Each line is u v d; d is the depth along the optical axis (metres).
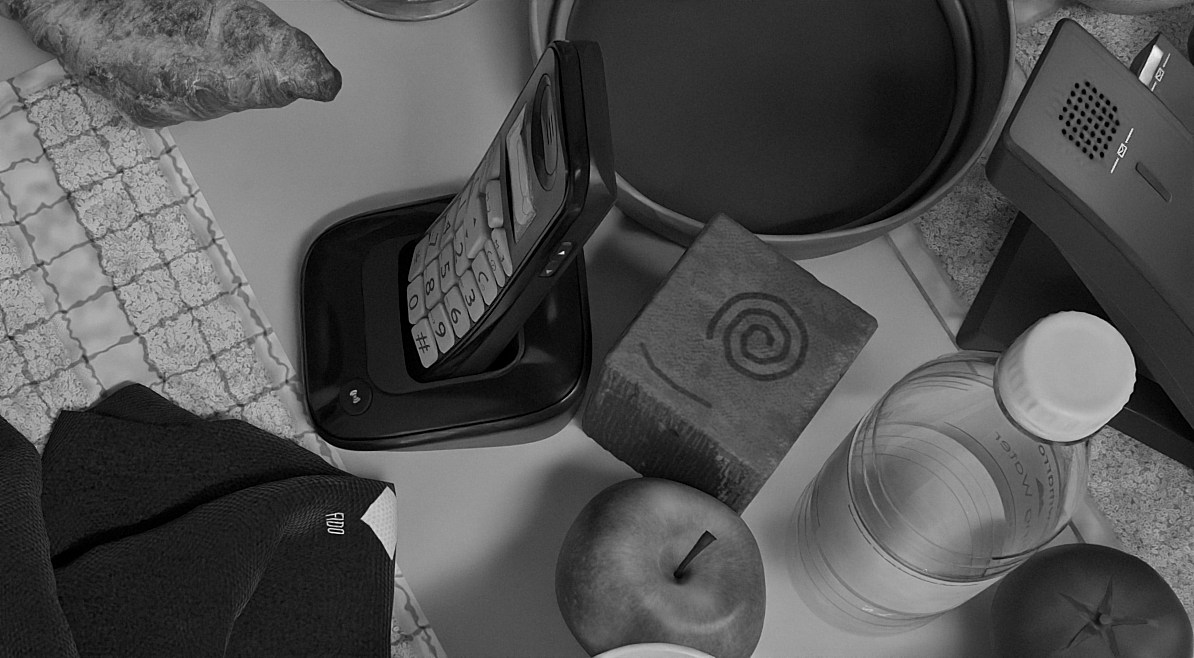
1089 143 0.535
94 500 0.630
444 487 0.649
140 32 0.653
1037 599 0.592
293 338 0.664
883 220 0.642
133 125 0.684
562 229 0.504
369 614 0.615
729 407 0.580
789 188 0.680
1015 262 0.667
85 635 0.603
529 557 0.642
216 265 0.668
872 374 0.667
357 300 0.637
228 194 0.680
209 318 0.661
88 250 0.668
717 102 0.690
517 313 0.565
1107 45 0.707
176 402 0.651
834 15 0.703
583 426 0.649
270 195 0.681
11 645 0.583
